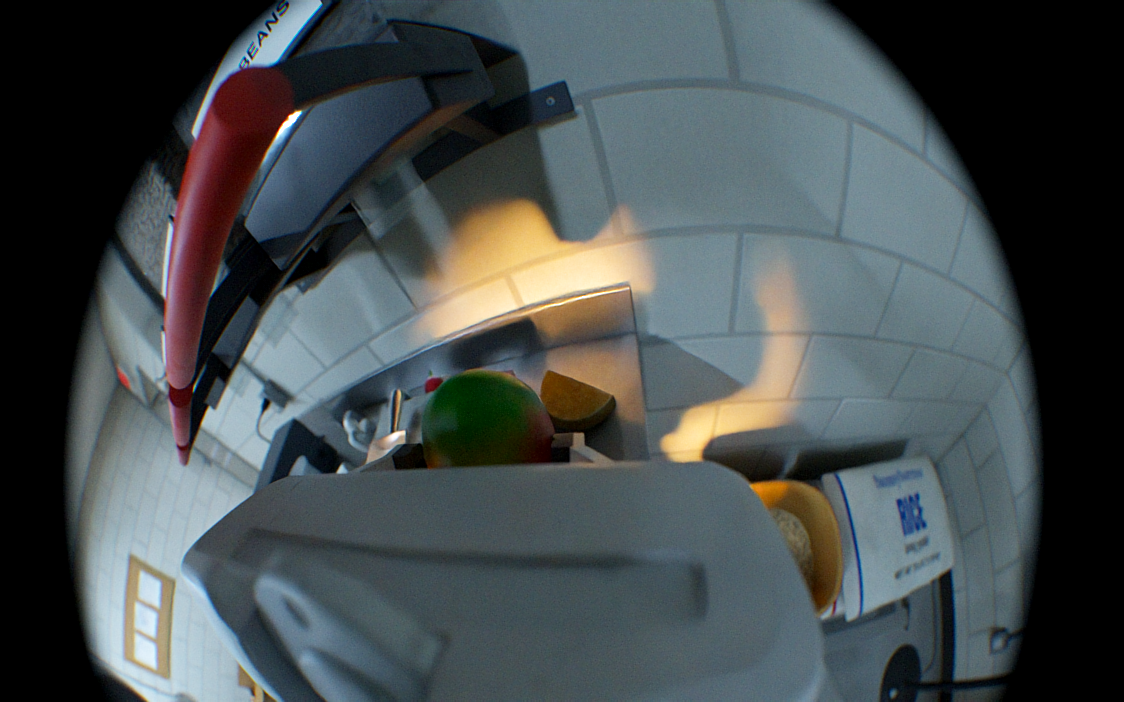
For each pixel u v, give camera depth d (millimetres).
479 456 110
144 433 670
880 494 445
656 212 329
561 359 537
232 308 103
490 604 50
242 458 1288
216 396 214
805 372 500
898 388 405
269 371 628
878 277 245
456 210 348
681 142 234
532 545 59
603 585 52
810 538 565
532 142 264
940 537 293
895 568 368
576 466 85
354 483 87
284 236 93
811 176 191
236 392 703
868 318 322
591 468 83
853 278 280
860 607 413
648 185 297
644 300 464
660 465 82
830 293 329
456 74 66
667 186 292
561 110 215
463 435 106
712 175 259
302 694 50
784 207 253
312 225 95
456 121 172
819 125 121
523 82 192
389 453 132
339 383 699
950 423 360
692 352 542
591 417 432
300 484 91
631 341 497
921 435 487
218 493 1562
